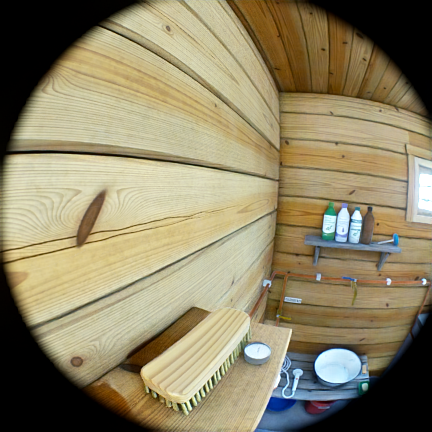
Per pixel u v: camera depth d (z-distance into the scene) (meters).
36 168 0.115
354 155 0.980
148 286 0.274
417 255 0.836
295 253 1.193
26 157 0.105
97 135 0.175
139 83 0.210
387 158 0.888
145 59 0.204
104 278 0.201
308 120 1.061
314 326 1.171
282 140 1.140
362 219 1.002
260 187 0.794
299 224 1.159
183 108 0.306
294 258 1.190
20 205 0.103
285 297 1.233
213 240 0.459
